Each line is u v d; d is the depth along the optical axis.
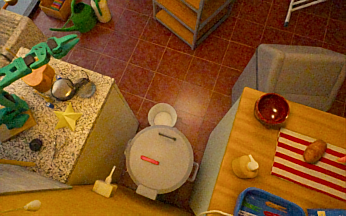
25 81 0.925
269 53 1.151
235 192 0.854
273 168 0.874
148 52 2.049
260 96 0.963
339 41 2.060
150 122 1.745
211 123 1.853
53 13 2.093
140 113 1.883
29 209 0.386
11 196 0.548
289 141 0.905
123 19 2.154
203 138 1.817
